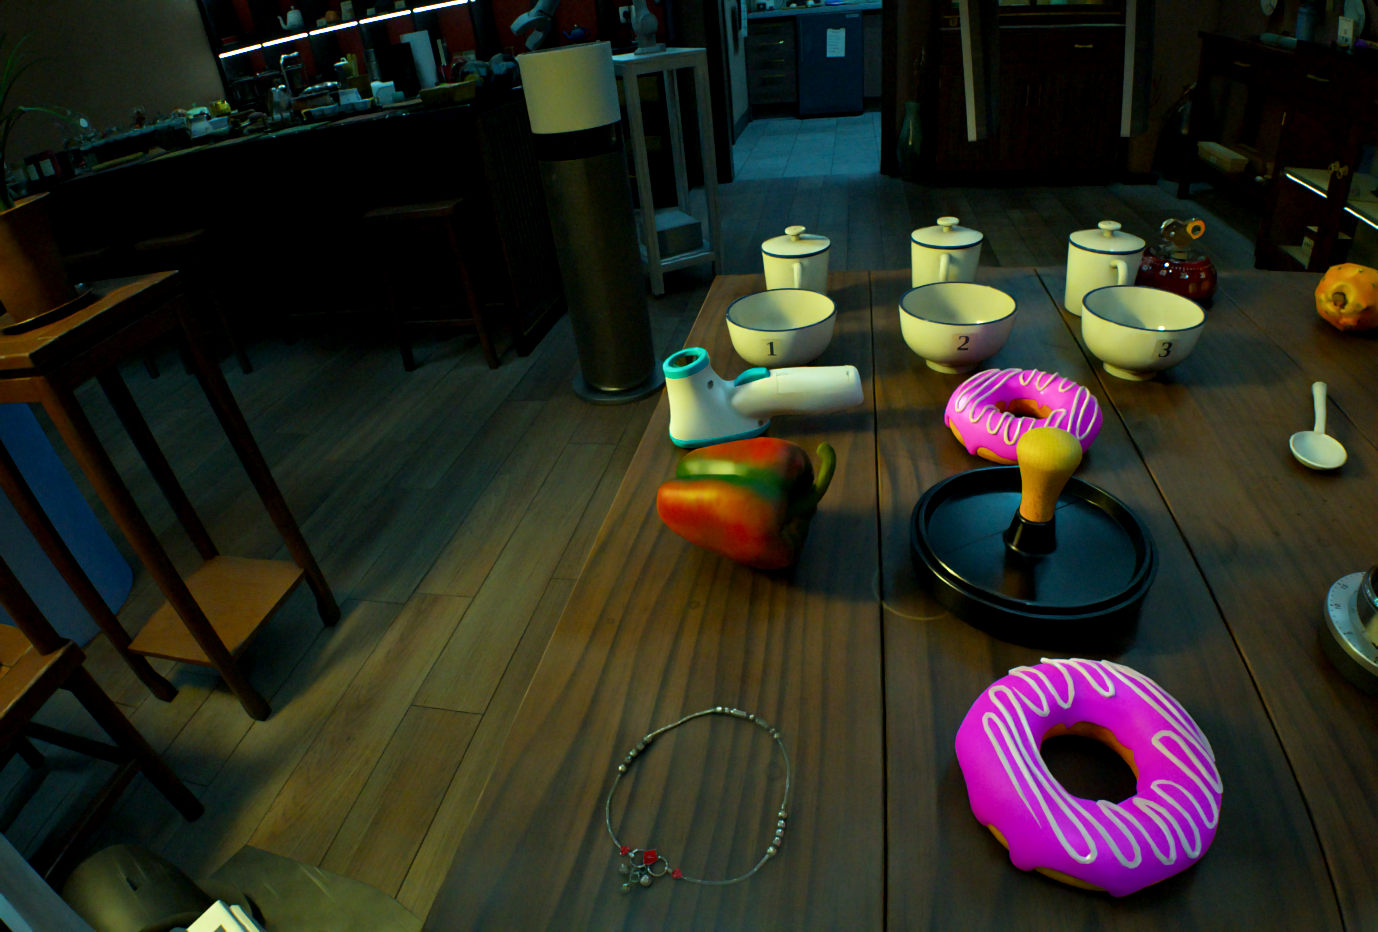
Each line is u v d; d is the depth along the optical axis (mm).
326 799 1150
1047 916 248
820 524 450
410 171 2556
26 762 1217
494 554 1644
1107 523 390
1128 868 232
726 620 392
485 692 1312
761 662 365
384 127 2118
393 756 1213
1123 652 342
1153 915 241
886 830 288
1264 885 240
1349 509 401
